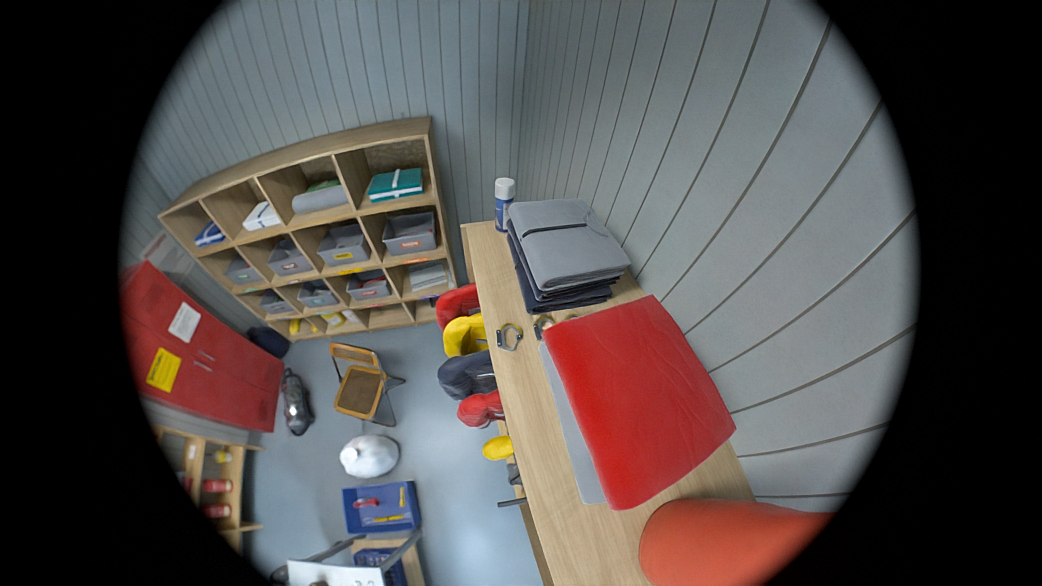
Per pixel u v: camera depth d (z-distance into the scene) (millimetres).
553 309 626
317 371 1920
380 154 1466
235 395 1111
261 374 1488
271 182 986
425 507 1299
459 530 1206
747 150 314
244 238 1051
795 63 167
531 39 1090
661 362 381
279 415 1517
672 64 401
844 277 183
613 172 750
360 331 2215
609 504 251
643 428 301
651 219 626
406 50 1025
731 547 119
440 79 1226
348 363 2045
